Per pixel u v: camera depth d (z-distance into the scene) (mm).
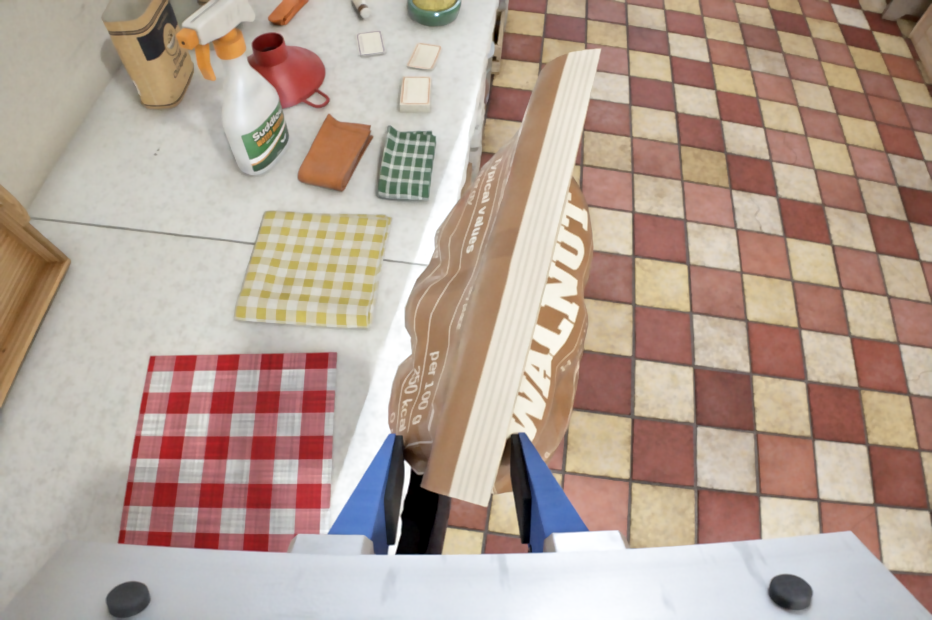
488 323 136
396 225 701
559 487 133
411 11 878
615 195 1737
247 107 651
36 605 75
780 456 1365
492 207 176
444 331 167
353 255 672
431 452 136
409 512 1096
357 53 854
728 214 1718
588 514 1299
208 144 762
